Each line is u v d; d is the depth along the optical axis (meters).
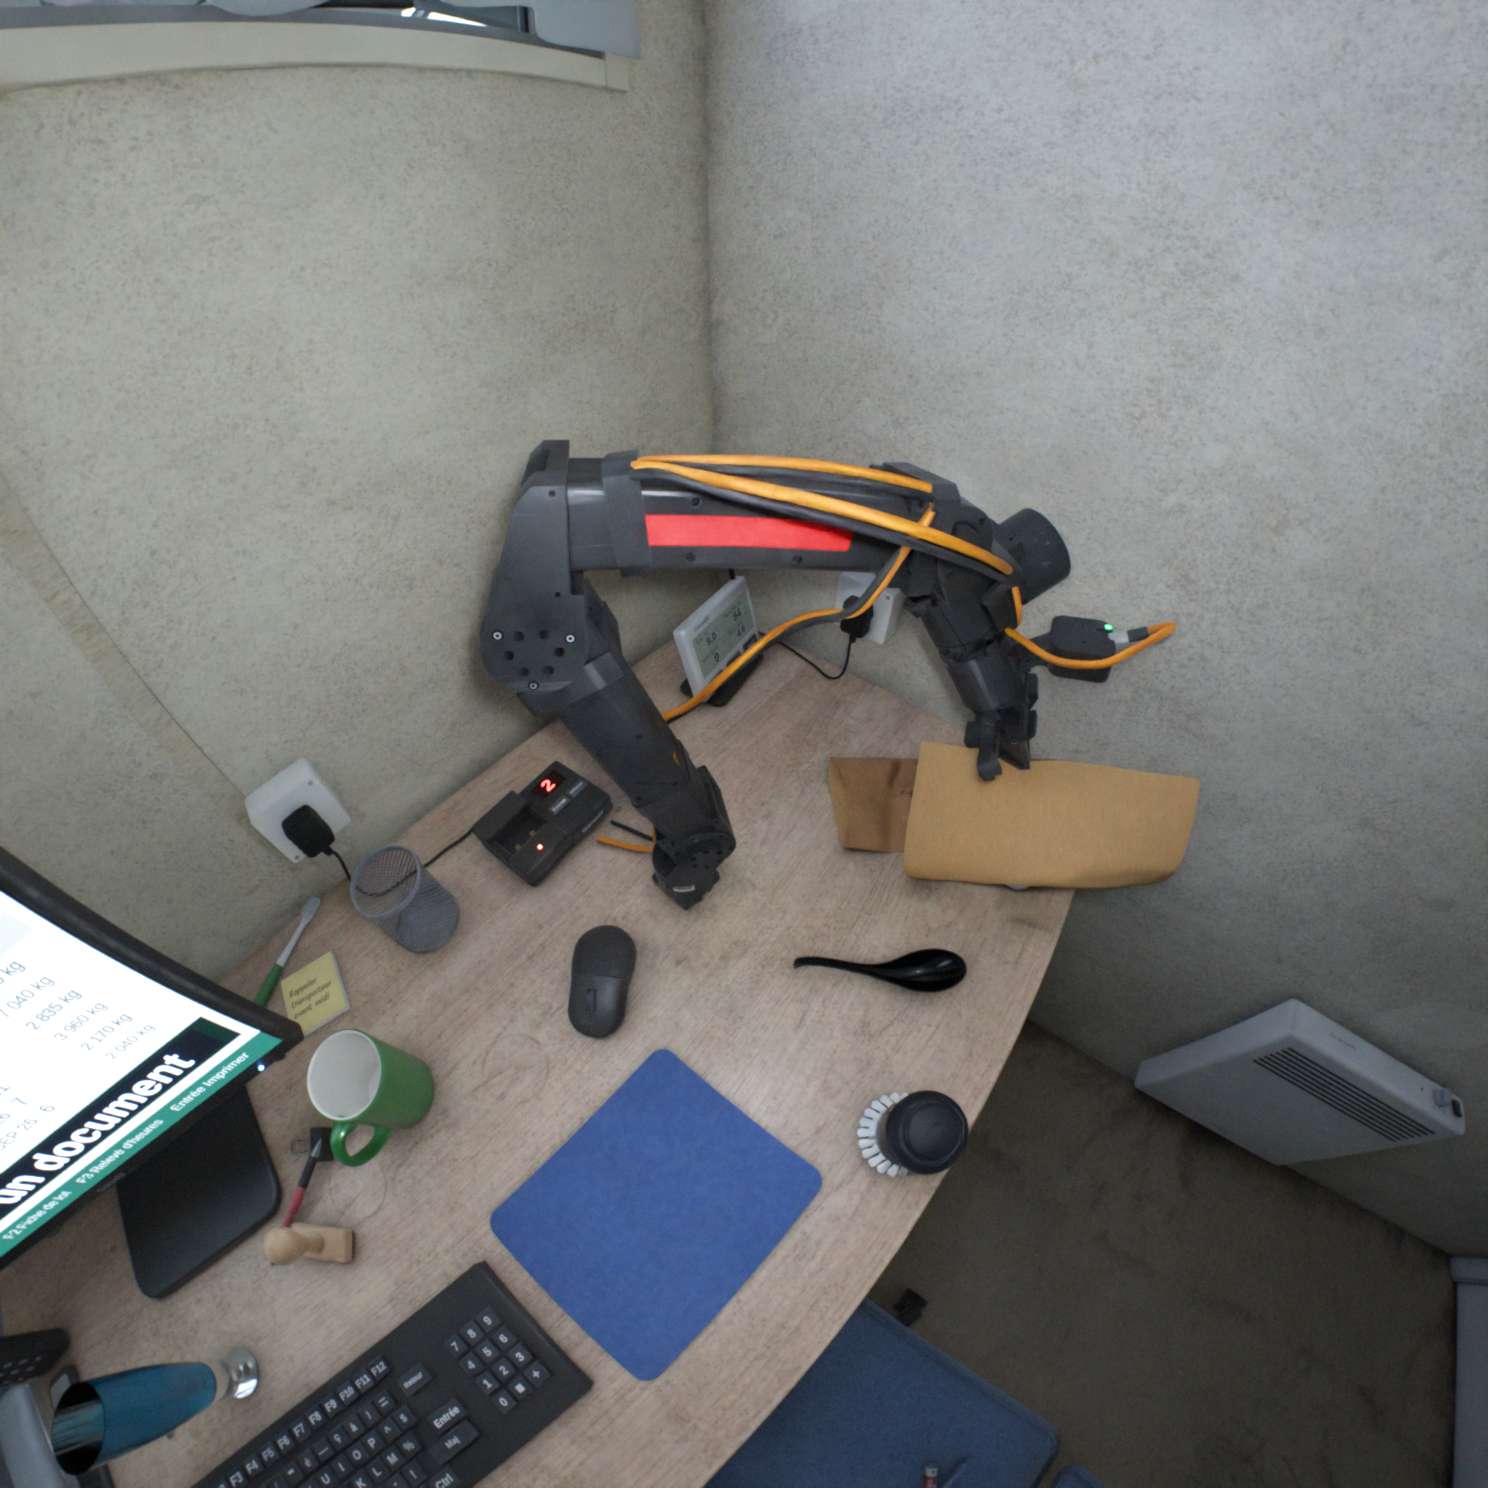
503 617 0.236
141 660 0.281
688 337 0.582
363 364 0.330
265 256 0.220
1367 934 0.392
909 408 0.513
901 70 0.271
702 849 0.439
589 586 0.303
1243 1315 0.449
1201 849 0.543
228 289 0.214
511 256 0.368
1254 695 0.414
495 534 0.527
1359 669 0.316
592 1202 0.321
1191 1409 0.353
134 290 0.163
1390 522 0.242
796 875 0.552
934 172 0.330
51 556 0.192
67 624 0.218
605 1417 0.197
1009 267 0.355
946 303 0.414
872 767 0.622
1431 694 0.264
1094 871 0.396
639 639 0.811
